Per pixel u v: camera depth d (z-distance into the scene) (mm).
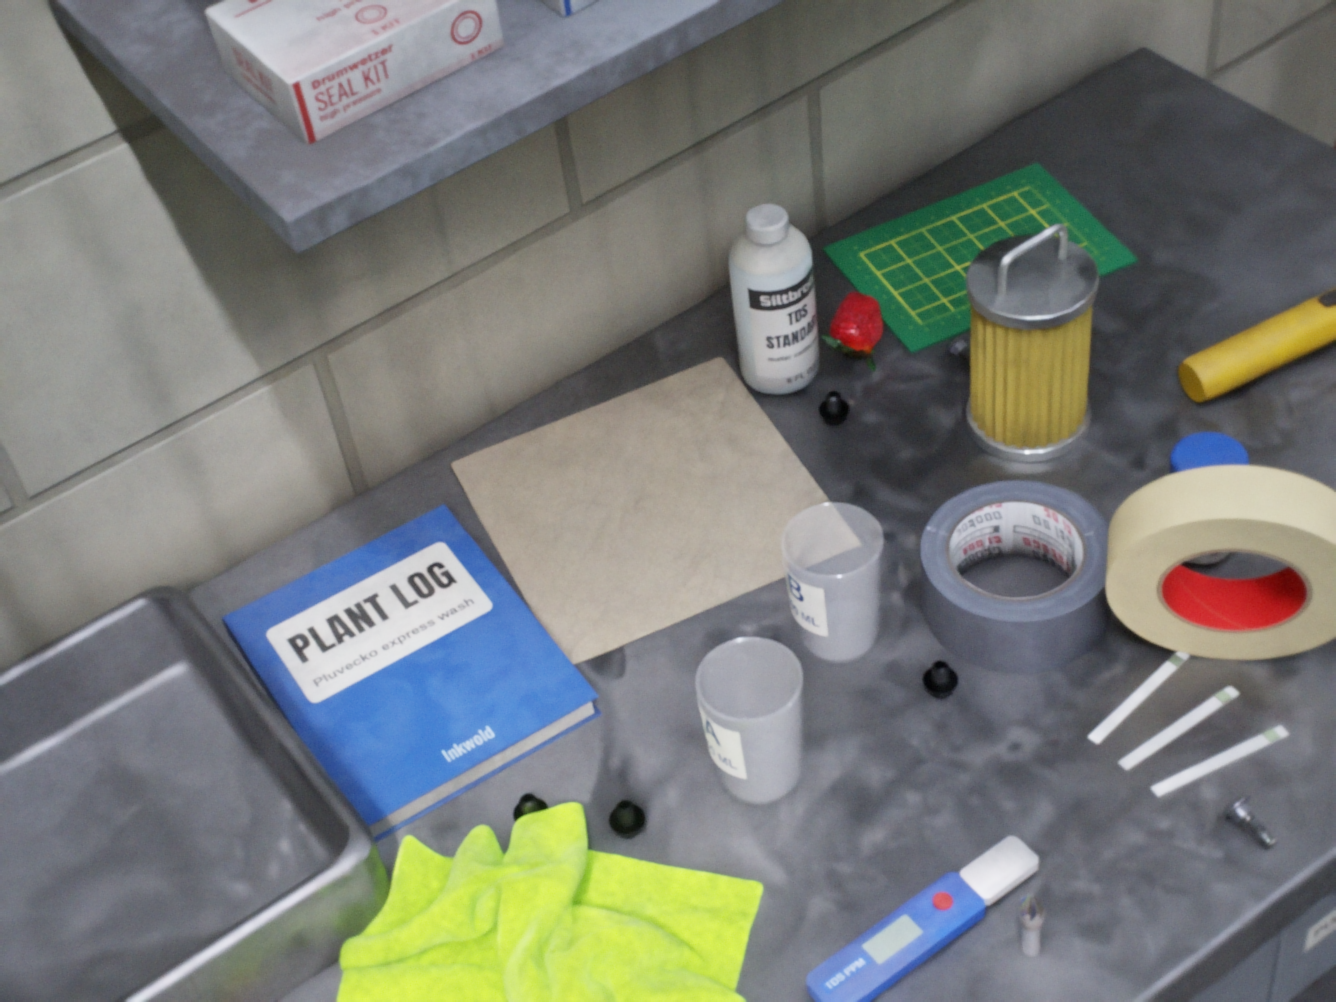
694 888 1140
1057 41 1589
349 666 1259
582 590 1303
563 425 1411
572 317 1437
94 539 1293
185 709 1267
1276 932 1123
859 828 1157
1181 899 1105
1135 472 1321
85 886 1185
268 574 1346
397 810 1182
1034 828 1145
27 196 1134
